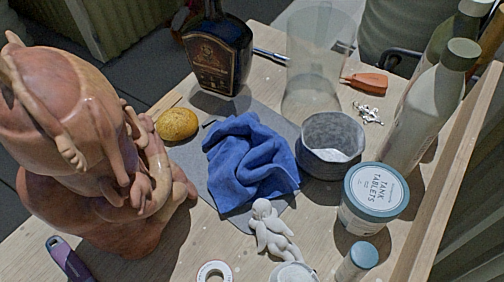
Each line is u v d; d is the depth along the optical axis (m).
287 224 0.525
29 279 0.481
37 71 0.261
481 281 0.593
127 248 0.459
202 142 0.596
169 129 0.592
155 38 2.155
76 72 0.287
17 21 1.793
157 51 2.084
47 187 0.345
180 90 0.692
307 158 0.526
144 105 1.829
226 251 0.501
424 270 0.387
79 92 0.272
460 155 0.477
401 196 0.450
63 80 0.268
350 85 0.698
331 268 0.487
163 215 0.455
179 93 0.681
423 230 0.431
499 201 0.697
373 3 1.758
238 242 0.509
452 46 0.398
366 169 0.474
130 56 2.057
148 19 2.068
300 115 0.652
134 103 1.838
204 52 0.605
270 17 2.281
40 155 0.261
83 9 1.746
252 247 0.504
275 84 0.701
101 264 0.492
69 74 0.277
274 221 0.487
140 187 0.334
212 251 0.501
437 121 0.436
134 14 1.967
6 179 1.569
